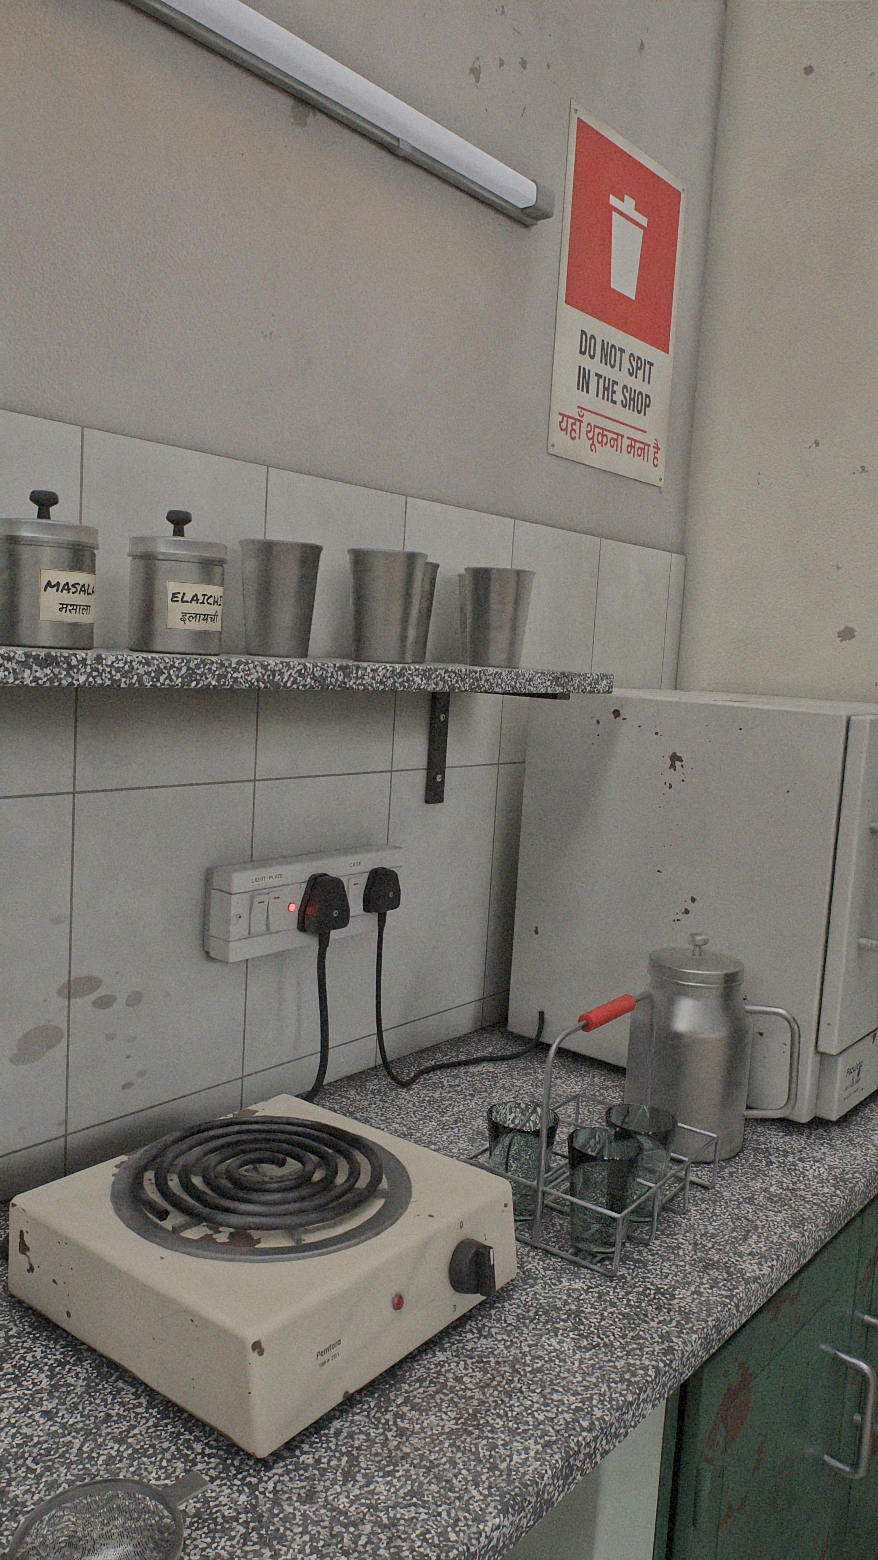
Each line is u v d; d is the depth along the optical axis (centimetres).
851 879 114.2
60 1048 98.2
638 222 154.2
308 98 107.0
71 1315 75.6
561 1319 83.4
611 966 131.6
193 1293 69.0
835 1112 119.1
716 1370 89.2
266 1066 117.6
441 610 130.8
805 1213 102.0
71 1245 75.2
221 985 111.6
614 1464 81.2
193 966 108.6
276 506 109.9
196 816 106.8
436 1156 89.6
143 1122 106.1
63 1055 98.6
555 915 136.1
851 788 113.6
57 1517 58.6
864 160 155.0
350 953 125.6
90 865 98.4
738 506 168.7
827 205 158.4
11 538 77.8
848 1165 112.4
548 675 114.9
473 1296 81.9
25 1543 60.2
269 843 114.3
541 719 136.0
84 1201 79.3
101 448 94.6
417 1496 65.2
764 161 163.7
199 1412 68.2
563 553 148.5
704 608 172.9
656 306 160.3
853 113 155.6
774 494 165.2
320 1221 76.7
